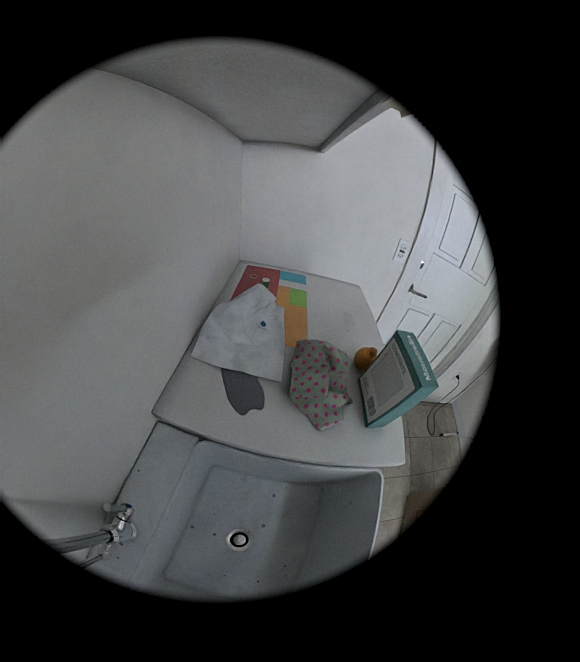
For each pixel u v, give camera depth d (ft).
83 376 0.636
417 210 1.372
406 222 1.573
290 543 0.998
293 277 2.603
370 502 0.714
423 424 2.810
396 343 0.902
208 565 0.858
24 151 0.189
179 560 0.890
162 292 1.120
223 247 2.072
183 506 1.090
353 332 1.759
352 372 1.397
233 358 1.532
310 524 1.137
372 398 1.044
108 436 0.804
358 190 1.672
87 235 0.532
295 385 1.221
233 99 0.624
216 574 0.761
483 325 1.332
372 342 1.633
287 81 0.360
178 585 0.597
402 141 0.894
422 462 2.053
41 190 0.305
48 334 0.464
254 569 0.791
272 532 1.144
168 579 0.660
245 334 1.746
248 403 1.268
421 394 0.632
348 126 0.588
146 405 1.167
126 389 0.936
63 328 0.523
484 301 1.282
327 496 1.281
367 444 0.913
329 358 1.255
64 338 0.532
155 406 1.261
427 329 2.487
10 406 0.313
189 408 1.258
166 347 1.313
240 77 0.380
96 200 0.511
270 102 0.619
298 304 2.124
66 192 0.387
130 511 0.667
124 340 0.869
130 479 0.952
